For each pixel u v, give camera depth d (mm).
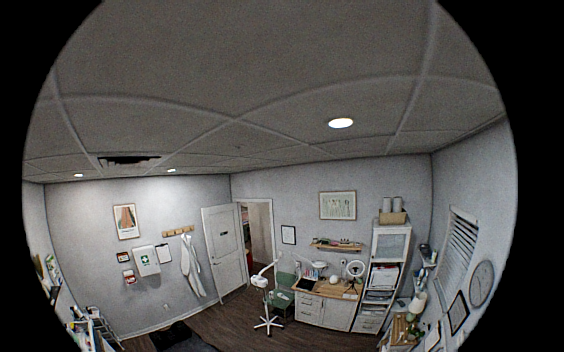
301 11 120
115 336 659
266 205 4261
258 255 4566
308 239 2312
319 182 2172
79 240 850
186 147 832
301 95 392
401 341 561
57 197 588
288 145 1072
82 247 870
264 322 2074
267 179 2690
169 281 1963
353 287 1712
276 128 695
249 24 147
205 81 287
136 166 960
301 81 326
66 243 626
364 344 1137
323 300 1709
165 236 2053
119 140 456
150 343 1041
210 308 2387
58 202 600
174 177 2278
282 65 263
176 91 294
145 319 1359
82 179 968
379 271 1357
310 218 2281
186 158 1152
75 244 771
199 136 671
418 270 1271
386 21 91
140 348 823
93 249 1028
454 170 672
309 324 1911
